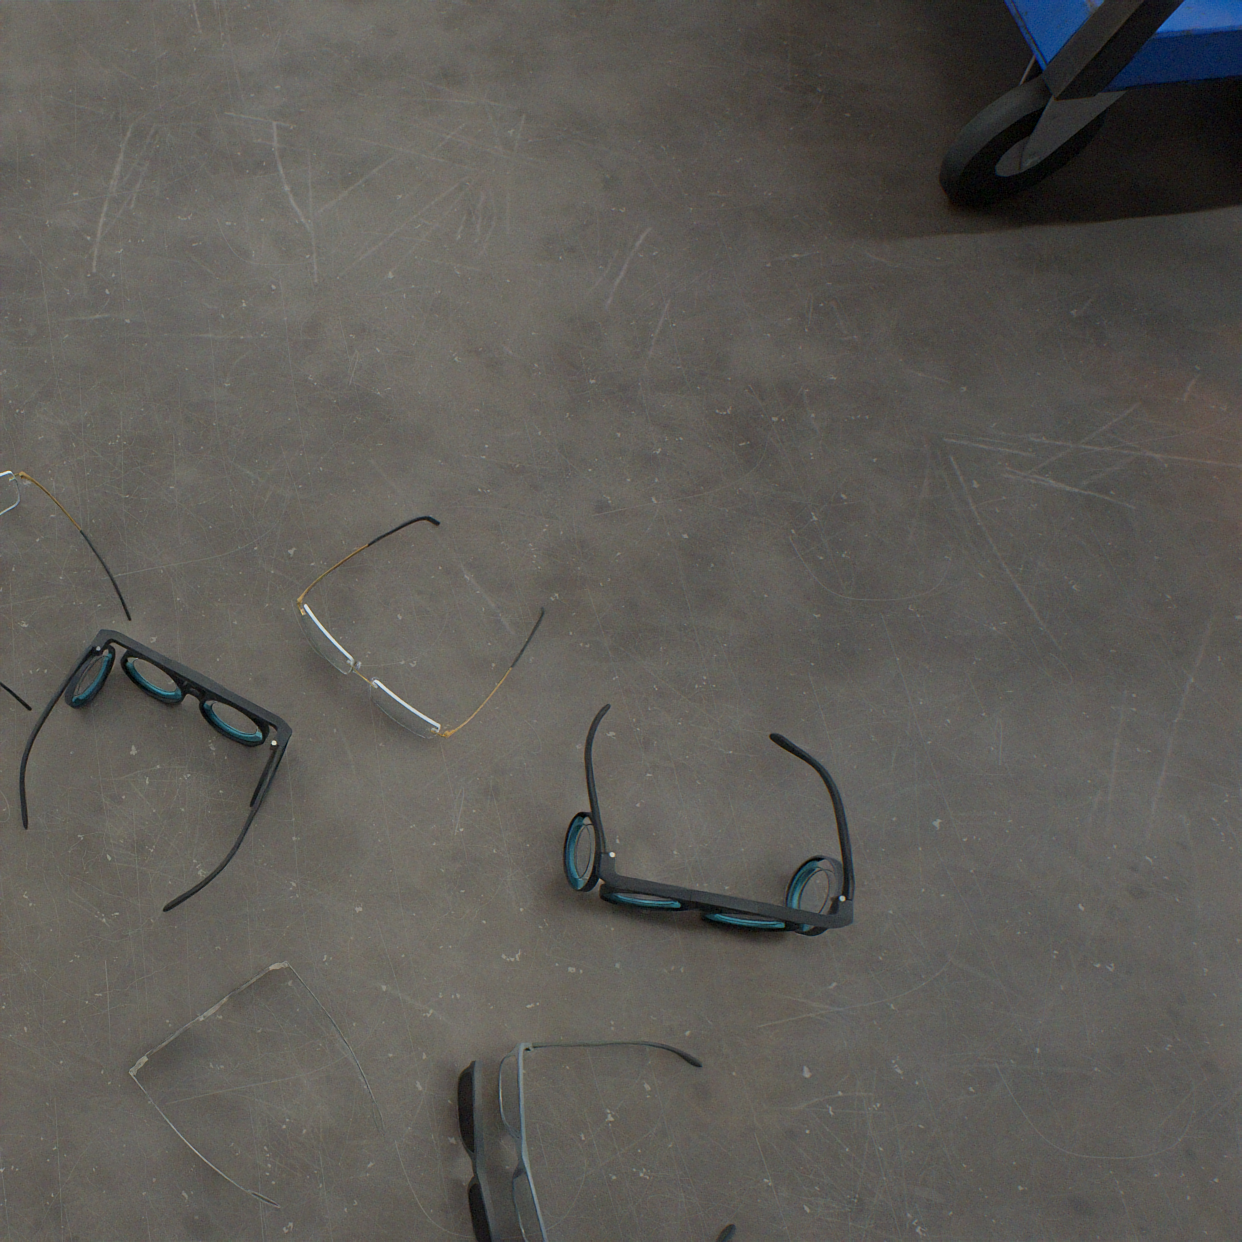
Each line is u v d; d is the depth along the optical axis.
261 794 0.572
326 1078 0.569
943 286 0.733
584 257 0.755
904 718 0.625
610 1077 0.563
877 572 0.659
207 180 0.797
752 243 0.753
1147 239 0.739
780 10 0.833
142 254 0.774
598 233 0.762
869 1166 0.542
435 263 0.759
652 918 0.591
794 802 0.610
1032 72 0.678
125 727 0.645
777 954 0.581
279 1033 0.578
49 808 0.629
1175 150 0.766
